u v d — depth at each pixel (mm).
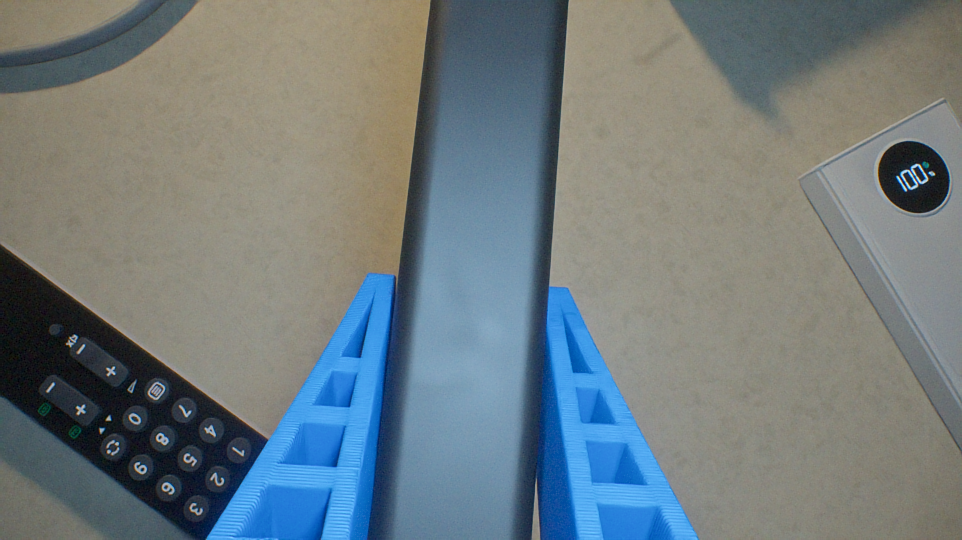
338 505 69
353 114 330
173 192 319
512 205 96
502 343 92
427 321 92
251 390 306
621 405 85
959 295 306
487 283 93
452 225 95
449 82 99
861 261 318
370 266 318
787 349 321
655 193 331
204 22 334
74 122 322
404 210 323
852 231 313
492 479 88
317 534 74
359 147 327
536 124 99
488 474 88
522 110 99
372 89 332
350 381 87
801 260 329
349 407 81
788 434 315
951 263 309
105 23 323
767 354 320
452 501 87
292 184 322
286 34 335
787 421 316
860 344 324
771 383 318
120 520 294
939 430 319
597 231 326
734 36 347
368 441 79
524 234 95
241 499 68
